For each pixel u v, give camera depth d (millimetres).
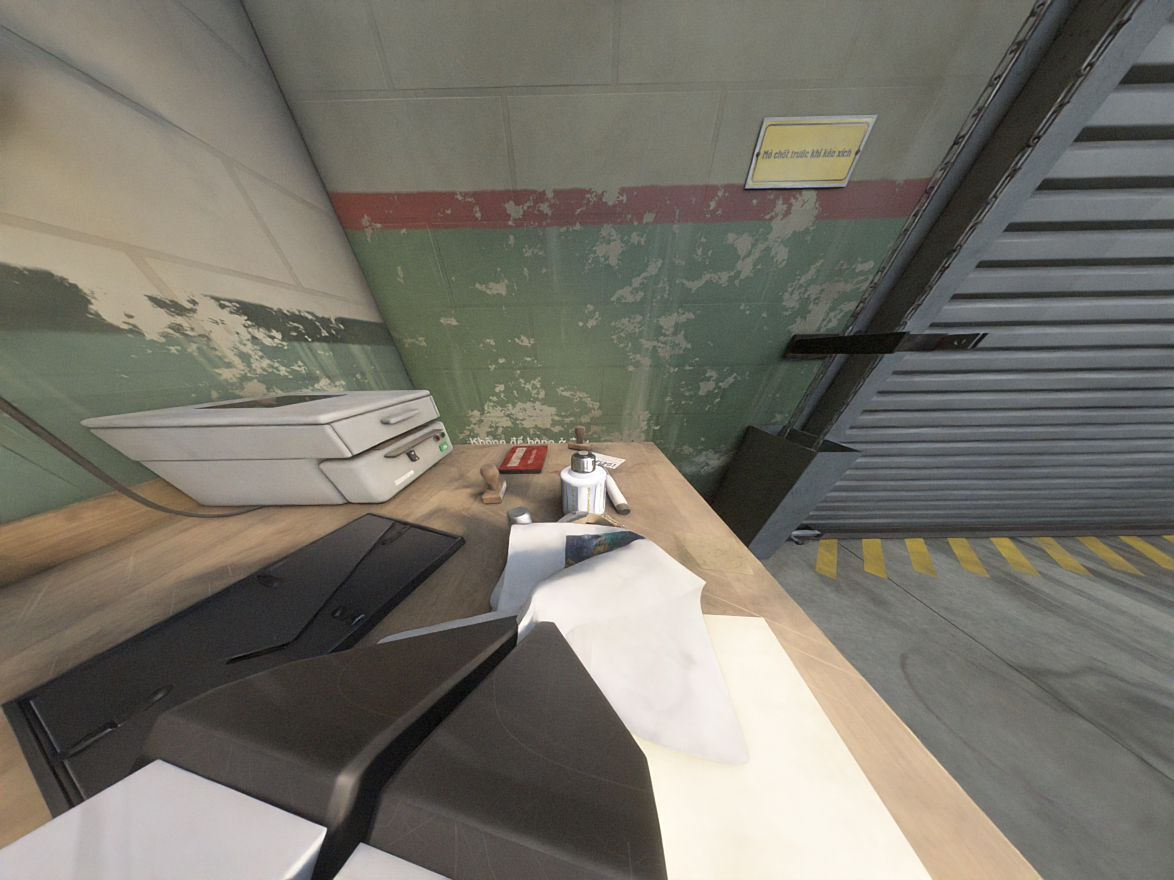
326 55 402
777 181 487
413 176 484
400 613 178
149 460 255
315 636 156
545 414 812
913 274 560
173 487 291
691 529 257
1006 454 873
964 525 1121
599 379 739
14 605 188
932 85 421
